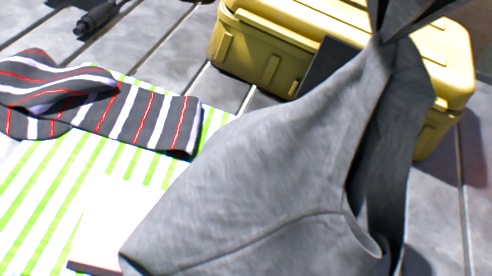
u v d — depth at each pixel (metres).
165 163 0.480
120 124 0.501
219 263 0.341
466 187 0.578
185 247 0.348
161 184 0.460
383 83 0.281
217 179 0.339
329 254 0.329
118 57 0.588
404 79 0.290
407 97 0.290
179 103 0.541
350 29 0.562
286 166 0.322
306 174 0.321
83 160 0.458
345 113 0.302
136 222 0.411
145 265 0.365
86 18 0.598
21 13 0.604
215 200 0.339
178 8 0.709
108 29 0.638
